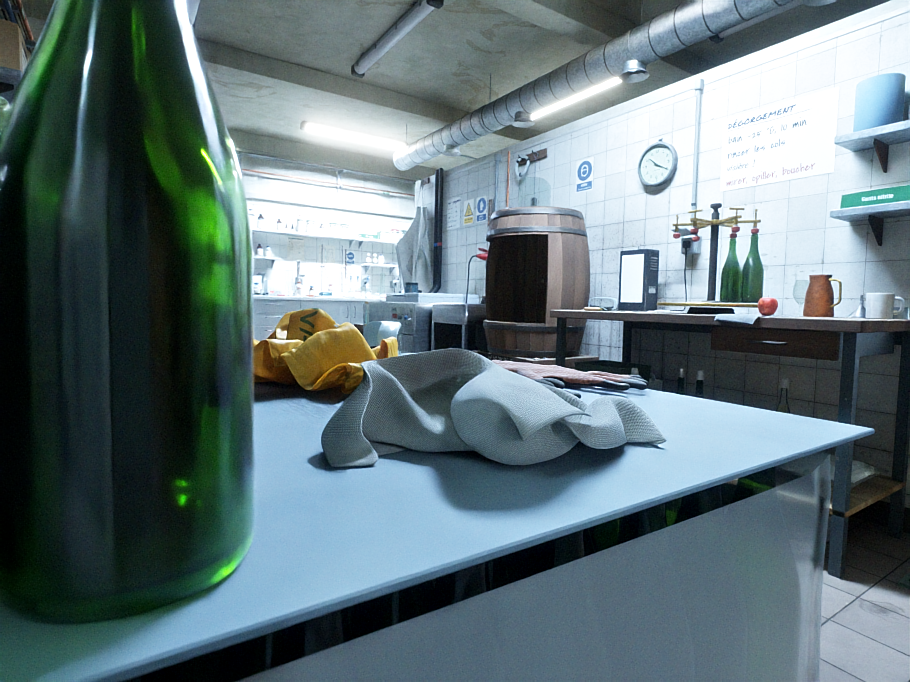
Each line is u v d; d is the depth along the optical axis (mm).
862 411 2117
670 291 2844
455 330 3978
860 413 2123
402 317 3931
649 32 2891
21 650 156
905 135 1915
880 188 1939
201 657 587
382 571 206
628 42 3008
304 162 6167
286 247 6279
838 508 1649
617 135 3128
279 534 237
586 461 357
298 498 280
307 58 4090
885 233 2044
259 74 4046
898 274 2012
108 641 161
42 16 3302
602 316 2400
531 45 3812
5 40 2152
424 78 4412
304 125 5475
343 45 3869
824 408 2231
